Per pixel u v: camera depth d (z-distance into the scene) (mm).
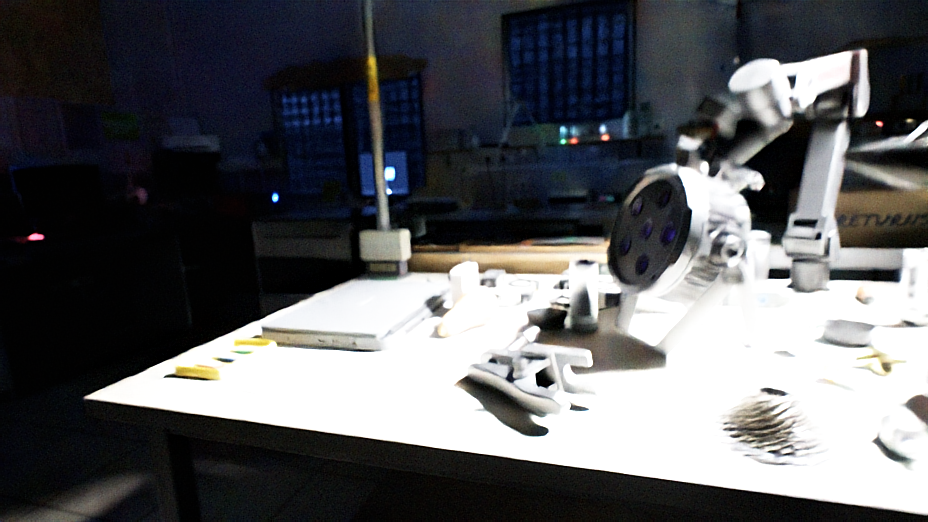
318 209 2154
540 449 491
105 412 658
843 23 2678
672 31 2933
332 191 3753
